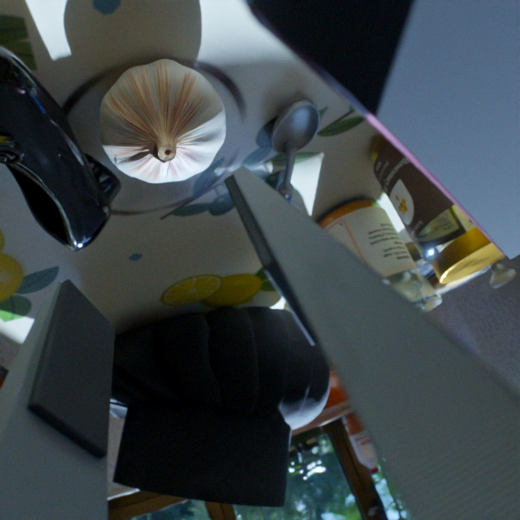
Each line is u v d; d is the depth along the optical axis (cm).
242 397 38.9
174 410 39.8
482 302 166.1
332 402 114.8
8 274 27.4
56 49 15.3
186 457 37.4
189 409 39.6
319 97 23.8
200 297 43.8
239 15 17.2
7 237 24.1
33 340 6.2
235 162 26.5
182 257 34.9
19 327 34.8
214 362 38.3
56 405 5.5
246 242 36.7
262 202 5.9
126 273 33.7
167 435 38.7
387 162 28.1
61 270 29.7
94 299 35.6
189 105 16.6
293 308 5.3
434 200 25.4
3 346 121.9
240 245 36.8
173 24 16.4
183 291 41.0
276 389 39.4
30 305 32.3
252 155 26.4
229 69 19.7
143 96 16.0
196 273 38.5
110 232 28.0
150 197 26.4
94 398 6.5
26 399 5.3
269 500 39.0
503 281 40.3
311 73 21.8
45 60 15.5
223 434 38.8
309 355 42.0
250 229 5.7
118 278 34.0
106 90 18.1
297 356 41.1
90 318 7.8
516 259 181.6
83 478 5.4
